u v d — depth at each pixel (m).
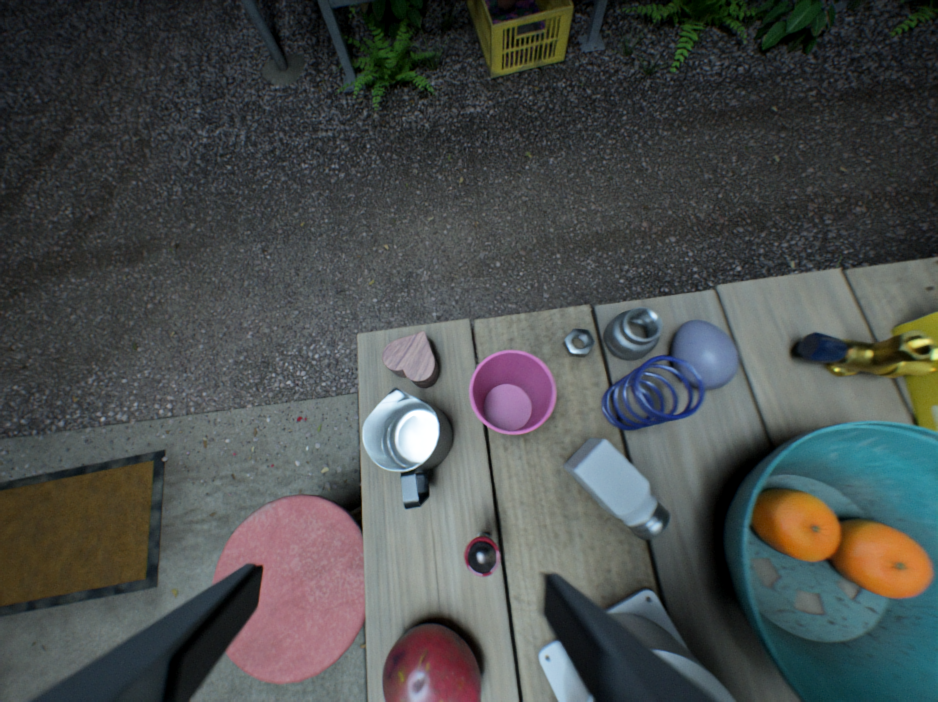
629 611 0.339
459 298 1.271
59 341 1.352
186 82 1.702
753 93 1.416
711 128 1.389
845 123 1.343
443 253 1.328
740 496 0.299
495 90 1.532
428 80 1.577
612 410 0.399
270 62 1.679
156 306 1.360
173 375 1.276
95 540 1.120
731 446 0.378
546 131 1.449
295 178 1.480
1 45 1.895
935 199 1.232
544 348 0.425
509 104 1.500
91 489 1.167
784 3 1.374
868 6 1.489
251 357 1.271
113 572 1.089
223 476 1.155
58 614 1.078
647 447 0.384
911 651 0.300
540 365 0.314
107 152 1.613
